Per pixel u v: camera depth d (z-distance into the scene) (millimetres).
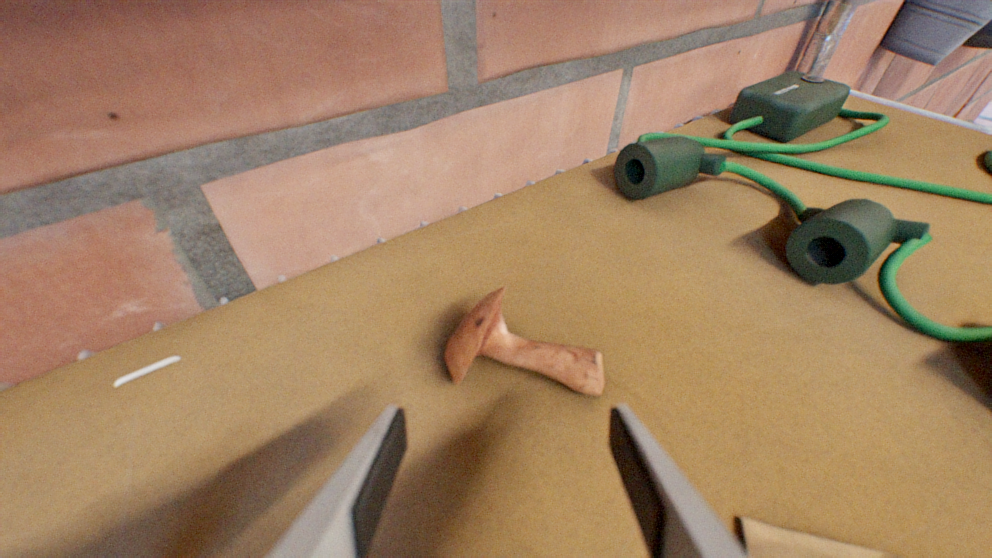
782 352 170
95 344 188
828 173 272
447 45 210
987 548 120
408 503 127
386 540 120
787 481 133
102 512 124
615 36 269
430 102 221
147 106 154
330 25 174
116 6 135
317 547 59
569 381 147
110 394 153
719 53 351
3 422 145
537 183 263
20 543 118
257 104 174
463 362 138
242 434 142
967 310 188
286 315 181
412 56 201
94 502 126
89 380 157
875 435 145
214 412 148
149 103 154
